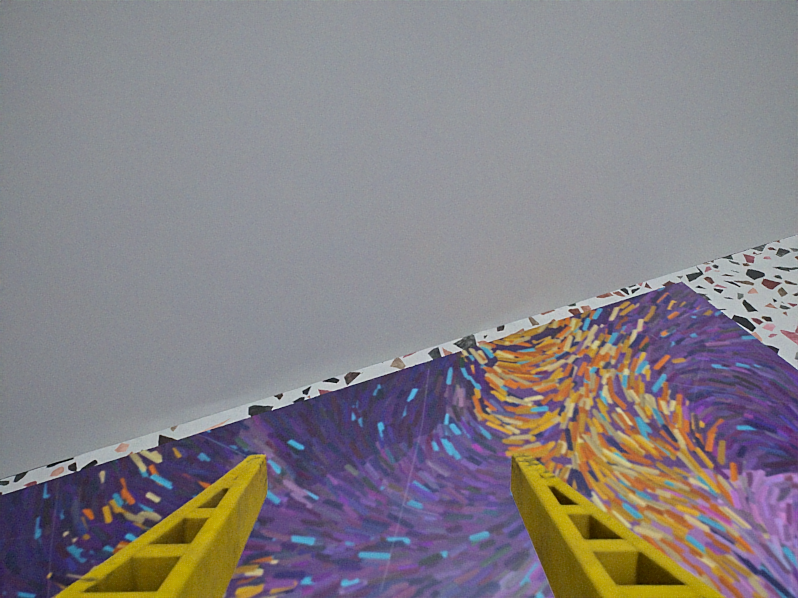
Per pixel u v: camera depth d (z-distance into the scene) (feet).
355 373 2.221
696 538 1.629
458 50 1.617
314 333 2.043
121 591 0.287
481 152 1.848
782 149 2.390
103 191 1.489
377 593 1.555
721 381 2.087
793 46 2.072
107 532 1.740
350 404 2.093
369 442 1.953
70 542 1.720
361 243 1.887
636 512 1.701
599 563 0.289
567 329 2.351
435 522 1.709
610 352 2.233
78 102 1.349
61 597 0.258
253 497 0.405
